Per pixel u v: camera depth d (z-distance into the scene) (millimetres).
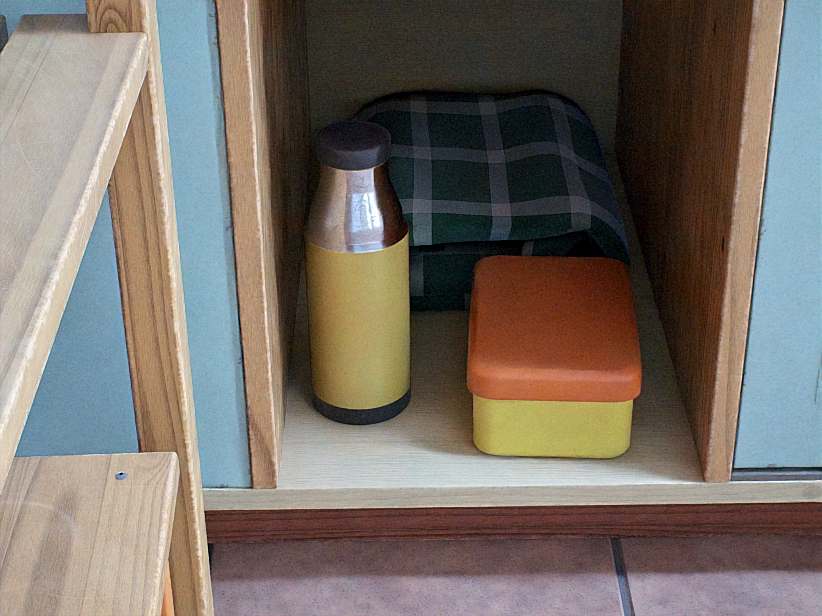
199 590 1031
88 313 1034
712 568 1165
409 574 1162
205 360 1053
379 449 1144
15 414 549
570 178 1332
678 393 1201
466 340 1269
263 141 1026
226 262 1016
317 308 1131
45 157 709
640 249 1394
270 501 1111
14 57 810
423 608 1131
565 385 1093
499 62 1513
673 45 1208
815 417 1086
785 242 1018
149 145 871
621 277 1201
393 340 1141
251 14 957
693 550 1182
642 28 1364
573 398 1098
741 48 964
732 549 1183
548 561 1173
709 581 1152
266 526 1184
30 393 571
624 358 1105
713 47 1052
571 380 1091
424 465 1127
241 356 1052
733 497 1113
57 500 893
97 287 1024
